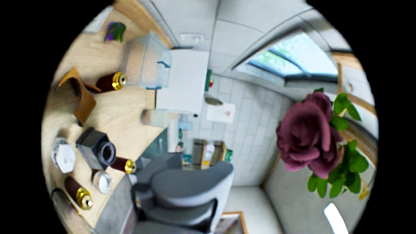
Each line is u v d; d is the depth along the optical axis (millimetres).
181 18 190
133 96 348
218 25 240
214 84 1411
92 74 105
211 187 78
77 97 82
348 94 86
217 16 180
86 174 133
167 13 143
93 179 152
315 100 68
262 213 1654
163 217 54
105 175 183
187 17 187
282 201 1565
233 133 1763
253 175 2234
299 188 1251
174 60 474
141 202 52
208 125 1682
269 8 73
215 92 1464
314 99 70
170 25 229
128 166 260
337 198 448
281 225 1316
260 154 1988
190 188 73
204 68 511
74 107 81
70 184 54
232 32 279
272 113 1630
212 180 88
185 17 186
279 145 106
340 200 380
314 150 70
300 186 1242
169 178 81
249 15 141
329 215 436
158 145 1148
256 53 406
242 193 2158
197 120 1638
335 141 60
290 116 92
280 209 1537
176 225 52
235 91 1466
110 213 773
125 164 253
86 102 103
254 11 113
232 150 1799
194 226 59
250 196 2083
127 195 1331
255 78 1062
